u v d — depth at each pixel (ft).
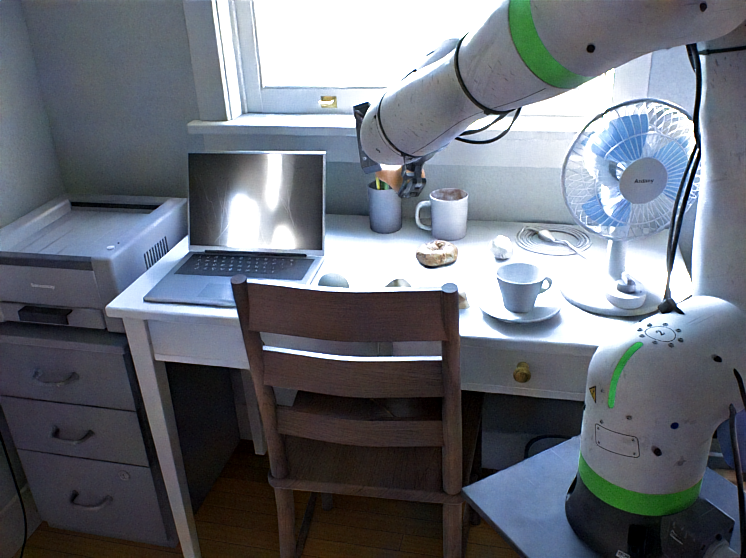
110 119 6.009
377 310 3.621
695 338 2.449
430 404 5.149
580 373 4.112
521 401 6.317
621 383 2.383
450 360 3.758
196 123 5.703
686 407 2.343
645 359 2.361
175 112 5.844
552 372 4.151
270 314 3.779
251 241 5.111
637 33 2.085
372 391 3.934
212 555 5.900
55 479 5.849
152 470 5.561
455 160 5.435
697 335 2.462
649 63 4.816
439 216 5.172
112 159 6.178
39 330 5.228
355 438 4.192
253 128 5.590
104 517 5.919
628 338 2.455
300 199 4.993
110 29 5.652
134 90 5.840
